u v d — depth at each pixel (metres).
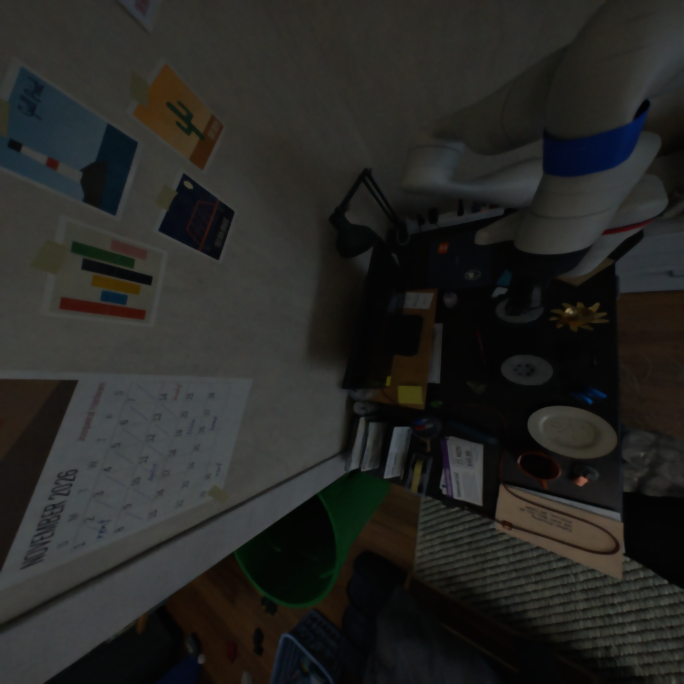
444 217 0.930
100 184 0.280
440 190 0.410
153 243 0.332
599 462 0.585
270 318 0.527
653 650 0.872
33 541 0.255
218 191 0.407
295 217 0.575
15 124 0.228
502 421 0.703
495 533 1.171
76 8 0.258
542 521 0.596
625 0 0.125
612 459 0.576
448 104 0.705
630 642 0.899
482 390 0.734
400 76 0.652
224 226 0.416
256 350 0.500
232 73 0.414
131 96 0.299
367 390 0.742
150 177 0.324
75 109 0.259
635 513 0.676
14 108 0.227
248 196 0.458
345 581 1.464
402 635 0.928
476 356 0.781
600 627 0.948
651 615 0.890
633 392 1.056
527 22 0.531
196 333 0.391
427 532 1.310
